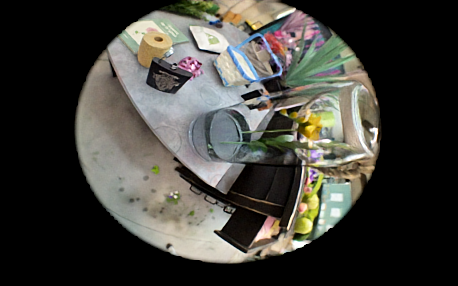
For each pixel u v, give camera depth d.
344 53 1.102
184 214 0.700
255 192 0.323
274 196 0.268
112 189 0.373
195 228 0.713
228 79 0.356
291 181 0.286
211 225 0.856
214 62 0.361
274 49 0.424
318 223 1.028
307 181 0.316
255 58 0.496
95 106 0.372
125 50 0.141
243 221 0.254
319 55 0.320
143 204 0.495
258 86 0.683
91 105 0.348
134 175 0.525
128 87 0.163
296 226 0.216
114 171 0.425
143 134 0.638
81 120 0.294
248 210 0.291
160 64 0.140
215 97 0.364
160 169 0.684
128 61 0.154
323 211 1.203
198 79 0.318
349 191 1.214
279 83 0.670
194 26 0.283
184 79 0.191
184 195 0.767
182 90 0.272
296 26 0.499
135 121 0.601
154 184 0.615
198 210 0.814
